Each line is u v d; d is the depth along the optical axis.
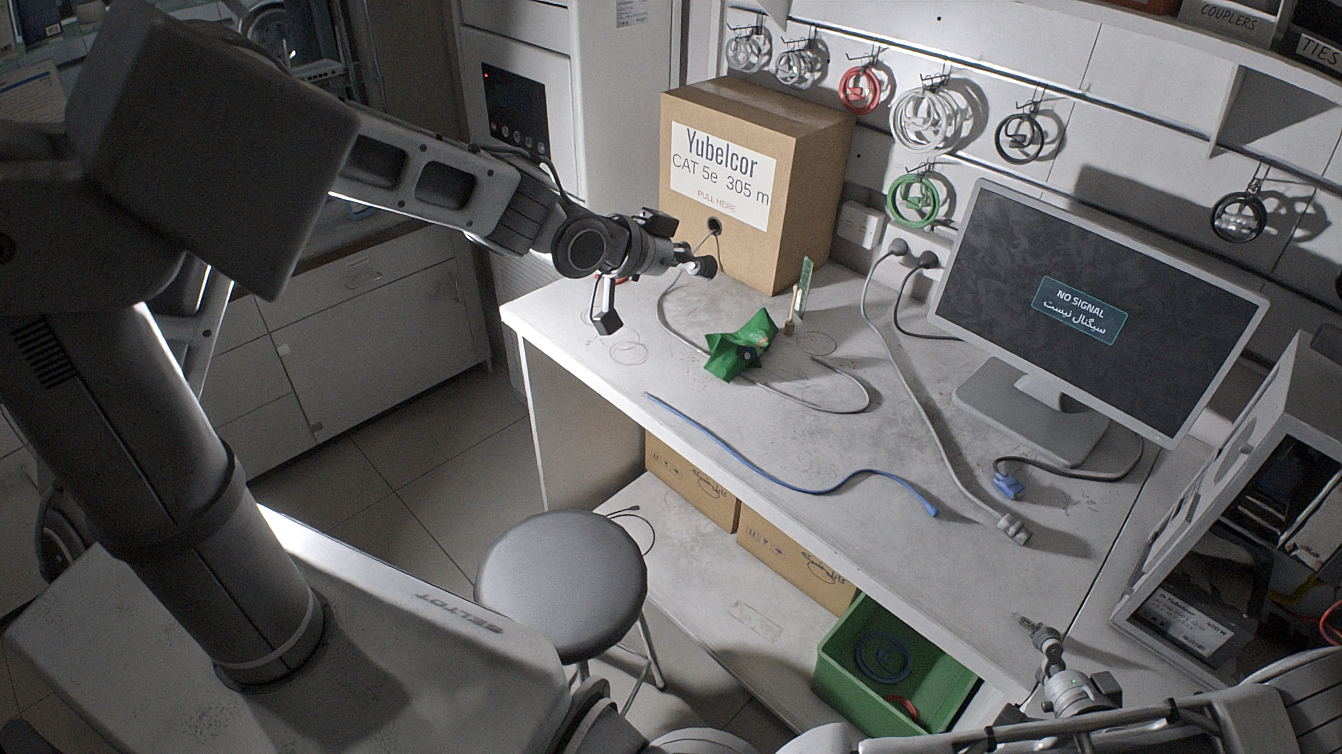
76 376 0.201
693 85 1.368
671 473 1.863
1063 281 0.962
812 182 1.262
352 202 1.869
